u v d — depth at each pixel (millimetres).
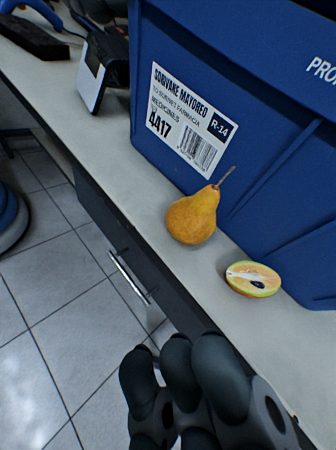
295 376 219
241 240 292
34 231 1114
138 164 353
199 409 97
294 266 247
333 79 140
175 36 211
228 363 84
